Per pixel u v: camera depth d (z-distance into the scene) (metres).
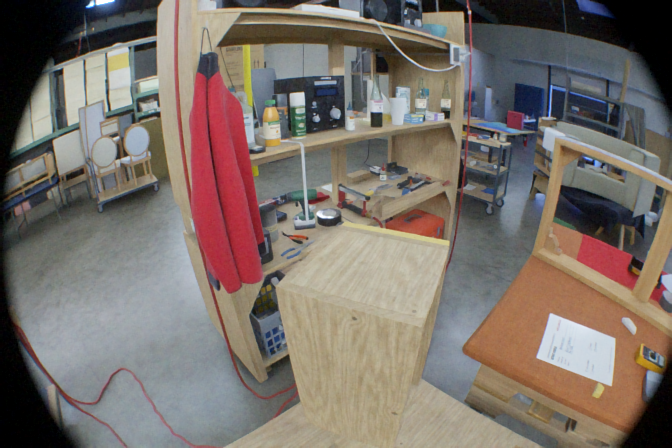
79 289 2.264
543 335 0.757
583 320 0.778
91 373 1.449
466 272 2.569
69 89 4.679
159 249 2.987
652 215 3.381
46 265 2.599
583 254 1.123
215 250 0.933
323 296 0.478
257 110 5.429
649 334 0.633
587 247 1.173
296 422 0.722
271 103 1.130
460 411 0.726
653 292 0.810
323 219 1.659
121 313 2.052
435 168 2.380
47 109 4.357
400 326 0.429
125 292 2.302
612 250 1.133
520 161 6.109
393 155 2.635
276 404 1.505
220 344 1.885
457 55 1.695
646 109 6.241
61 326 1.769
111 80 5.566
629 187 2.536
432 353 1.817
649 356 0.527
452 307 2.189
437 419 0.713
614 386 0.523
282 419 0.728
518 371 0.666
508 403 0.752
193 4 0.690
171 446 1.155
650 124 6.330
